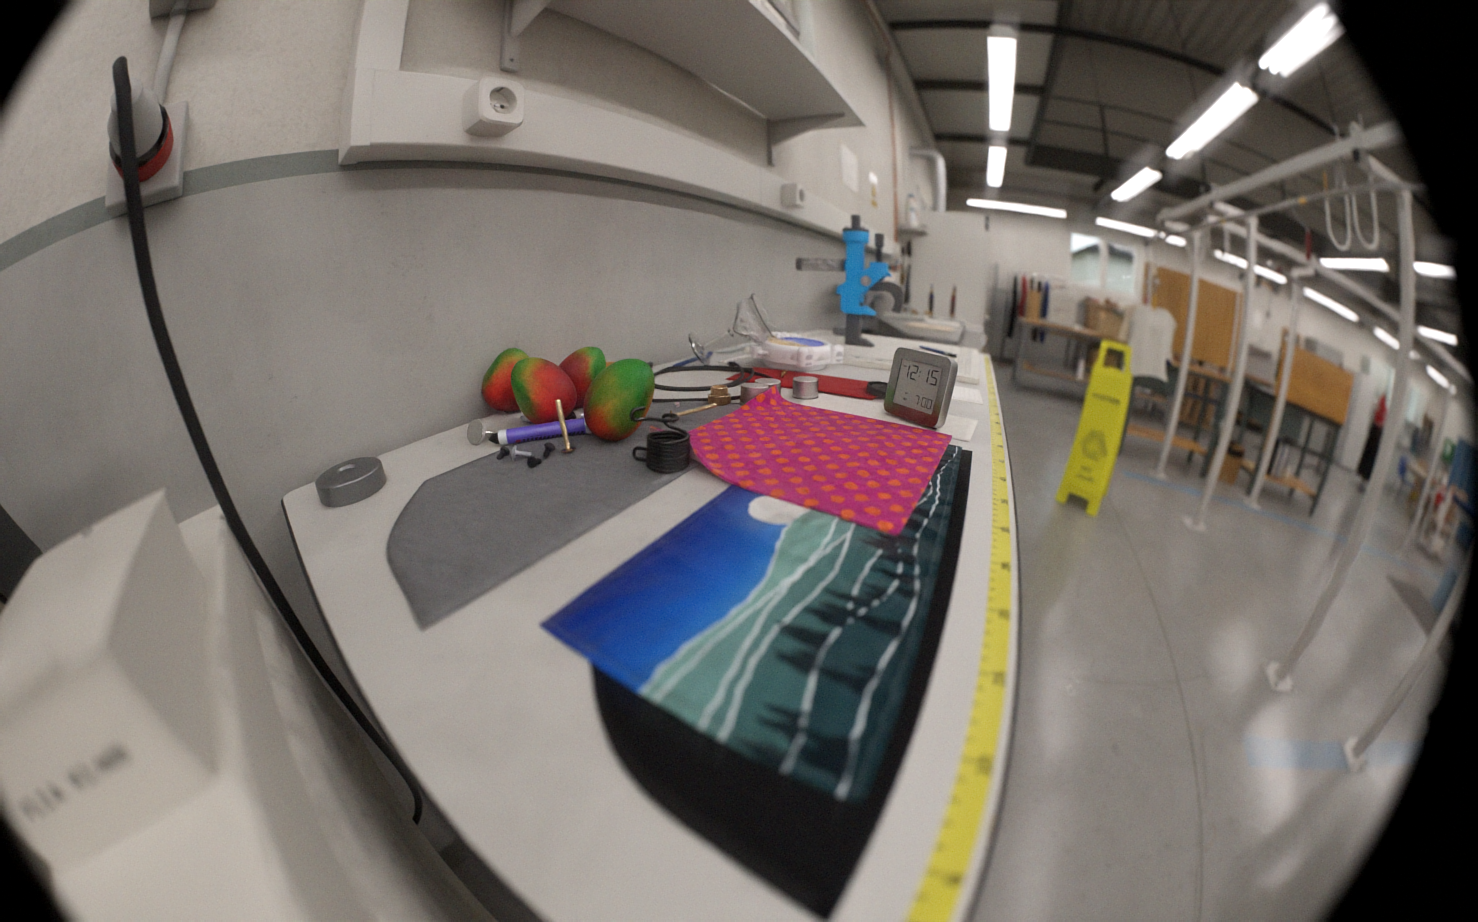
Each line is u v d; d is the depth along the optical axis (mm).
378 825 125
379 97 284
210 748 56
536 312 620
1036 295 3930
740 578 241
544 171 554
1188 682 755
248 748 67
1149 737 666
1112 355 4749
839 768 131
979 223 2542
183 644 73
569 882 93
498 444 462
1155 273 1760
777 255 1217
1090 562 1479
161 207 158
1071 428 3206
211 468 168
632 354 818
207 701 70
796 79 729
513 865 96
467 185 465
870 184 1943
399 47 280
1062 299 3782
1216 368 1826
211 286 243
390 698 154
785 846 105
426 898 98
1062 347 5628
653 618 213
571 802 122
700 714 159
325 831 78
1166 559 1363
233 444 303
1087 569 1441
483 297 540
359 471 341
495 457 420
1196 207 1151
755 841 108
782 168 1141
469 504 327
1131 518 1747
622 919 83
